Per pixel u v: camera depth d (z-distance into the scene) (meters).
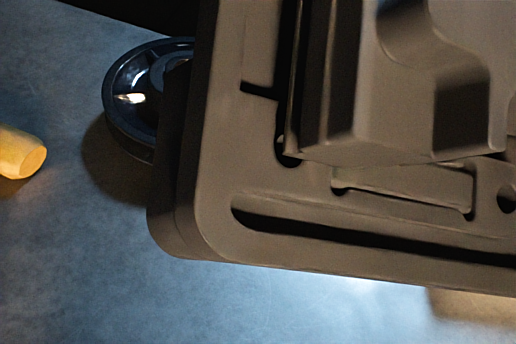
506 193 0.071
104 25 0.516
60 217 0.384
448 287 0.063
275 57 0.058
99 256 0.368
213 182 0.051
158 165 0.063
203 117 0.052
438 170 0.065
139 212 0.391
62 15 0.520
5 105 0.445
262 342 0.340
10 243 0.369
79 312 0.343
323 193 0.057
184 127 0.055
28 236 0.373
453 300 0.367
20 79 0.464
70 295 0.350
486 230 0.067
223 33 0.053
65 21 0.515
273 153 0.054
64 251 0.368
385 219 0.063
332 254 0.056
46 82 0.464
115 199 0.397
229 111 0.053
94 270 0.361
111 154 0.422
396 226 0.063
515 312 0.366
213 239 0.050
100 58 0.488
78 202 0.393
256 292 0.360
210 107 0.052
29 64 0.476
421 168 0.063
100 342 0.333
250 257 0.052
